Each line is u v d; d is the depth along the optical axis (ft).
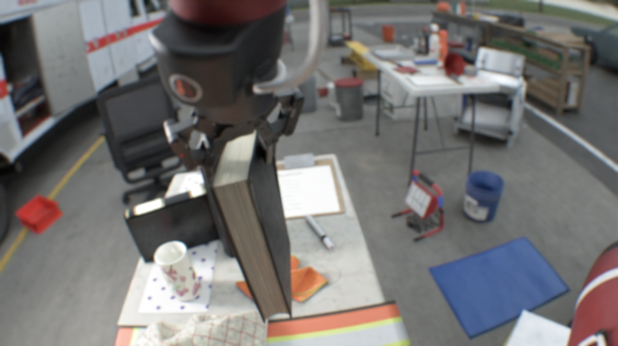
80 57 10.163
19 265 5.887
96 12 12.596
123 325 2.055
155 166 7.410
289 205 3.261
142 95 6.168
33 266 5.900
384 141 9.847
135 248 6.522
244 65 0.704
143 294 2.349
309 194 3.394
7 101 7.113
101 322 4.738
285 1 0.686
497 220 6.282
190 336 1.734
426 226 6.448
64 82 9.771
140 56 19.723
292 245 2.783
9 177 10.552
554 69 10.371
